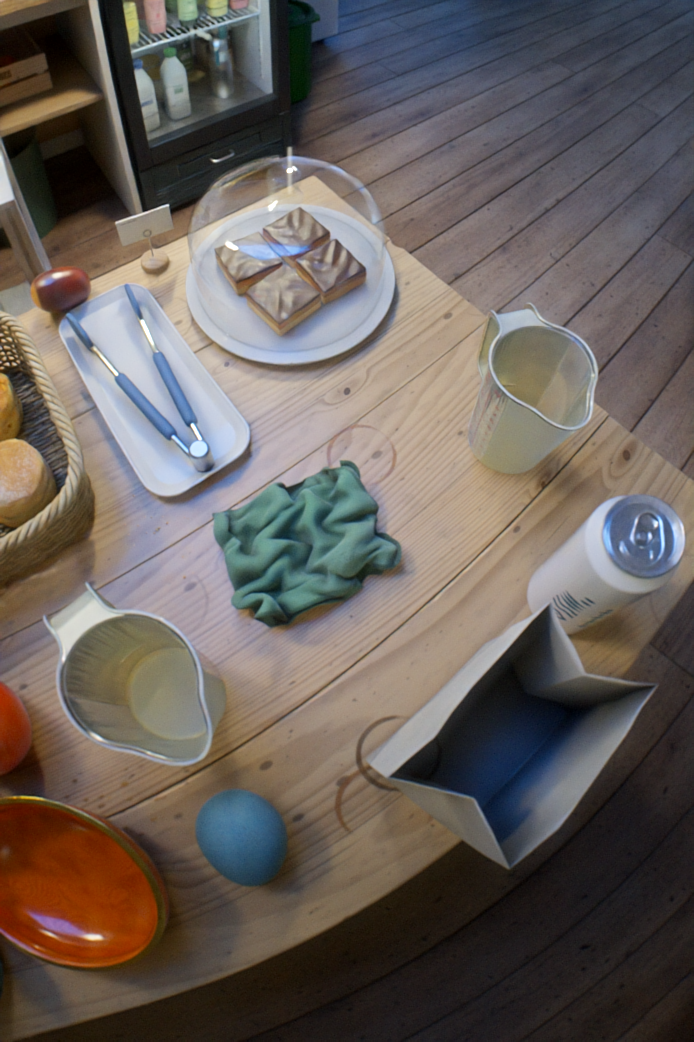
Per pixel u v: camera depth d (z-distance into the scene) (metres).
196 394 0.526
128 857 0.186
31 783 0.224
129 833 0.210
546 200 2.169
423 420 0.525
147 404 0.488
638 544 0.288
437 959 0.369
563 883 0.508
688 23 3.719
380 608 0.381
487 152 2.398
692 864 0.479
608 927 0.386
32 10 1.390
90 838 0.193
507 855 0.157
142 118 1.732
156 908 0.141
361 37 3.193
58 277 0.571
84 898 0.146
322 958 0.370
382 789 0.263
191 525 0.426
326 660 0.345
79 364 0.531
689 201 2.191
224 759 0.274
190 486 0.443
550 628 0.259
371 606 0.383
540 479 0.476
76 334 0.558
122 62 1.599
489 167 2.317
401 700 0.321
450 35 3.275
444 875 0.552
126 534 0.411
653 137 2.552
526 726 0.301
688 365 1.567
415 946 0.402
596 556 0.291
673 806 0.618
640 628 0.358
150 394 0.520
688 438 1.370
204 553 0.408
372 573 0.403
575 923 0.413
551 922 0.425
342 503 0.433
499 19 3.503
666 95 2.877
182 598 0.374
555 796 0.194
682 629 0.960
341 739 0.295
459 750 0.288
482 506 0.455
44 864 0.163
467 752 0.287
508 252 1.943
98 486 0.443
